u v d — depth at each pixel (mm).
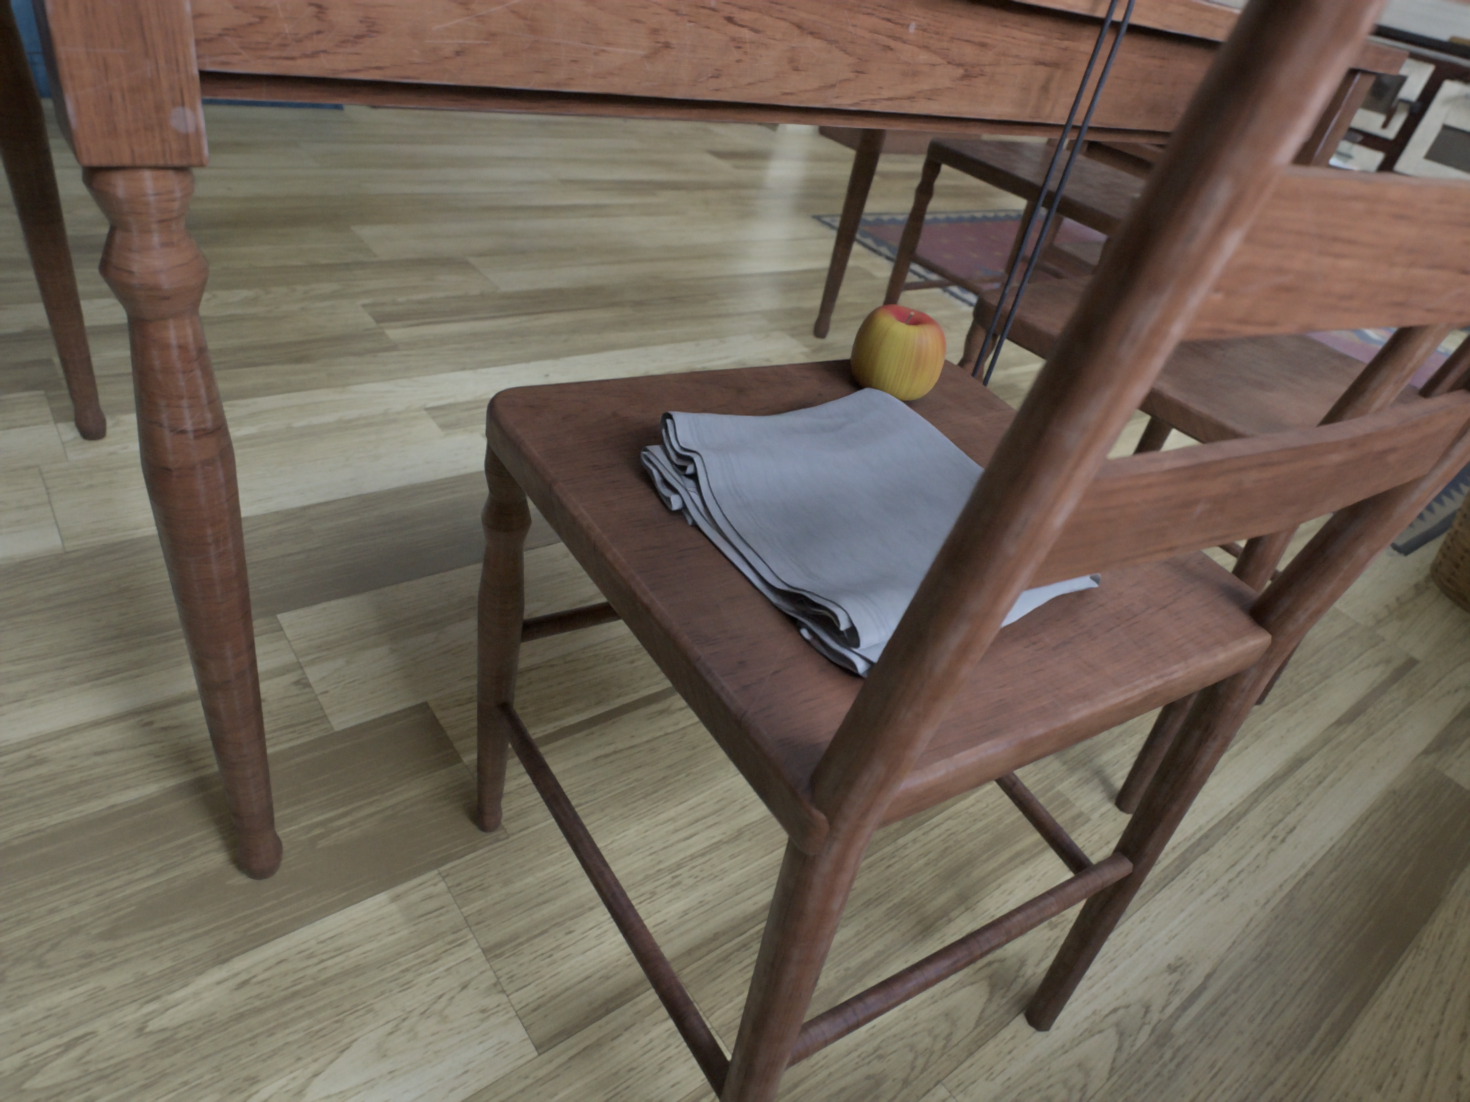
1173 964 898
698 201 2605
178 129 431
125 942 721
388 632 1044
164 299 474
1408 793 1172
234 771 694
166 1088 648
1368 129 3548
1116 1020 838
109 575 1028
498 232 2106
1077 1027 825
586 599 1158
